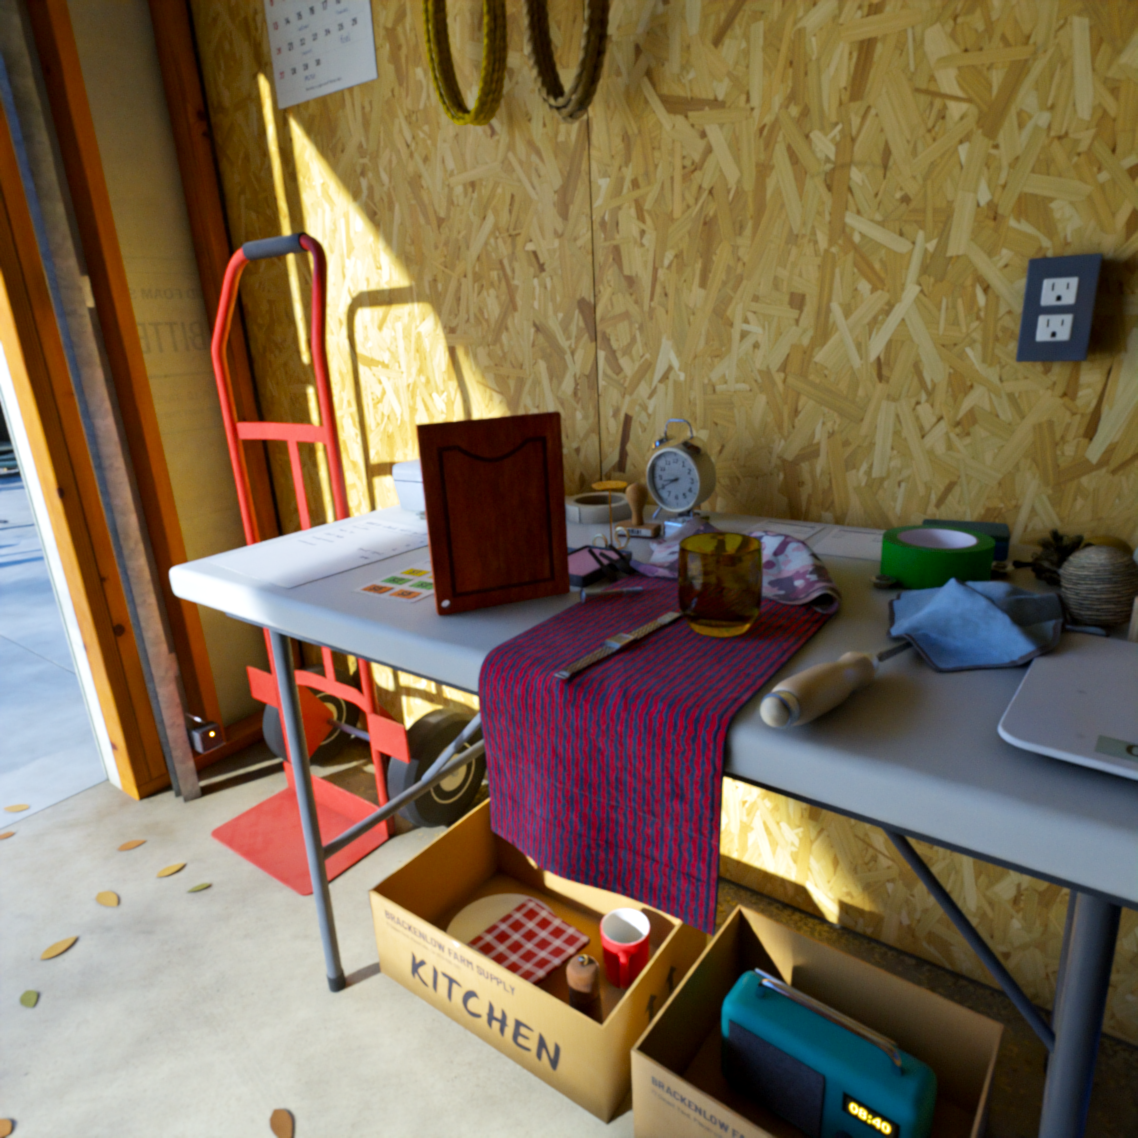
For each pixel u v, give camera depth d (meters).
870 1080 0.891
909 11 0.892
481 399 1.458
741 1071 1.006
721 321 1.132
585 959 1.050
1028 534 0.971
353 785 1.811
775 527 1.072
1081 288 0.831
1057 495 0.940
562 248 1.259
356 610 0.835
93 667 1.725
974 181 0.901
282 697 1.064
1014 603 0.683
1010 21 0.840
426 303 1.473
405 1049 1.134
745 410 1.149
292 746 1.088
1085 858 0.436
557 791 0.660
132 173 1.670
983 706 0.566
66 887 1.516
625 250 1.193
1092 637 0.630
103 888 1.508
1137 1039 1.066
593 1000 1.056
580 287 1.260
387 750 1.521
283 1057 1.131
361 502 1.768
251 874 1.525
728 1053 1.013
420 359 1.525
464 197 1.349
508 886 1.450
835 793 0.521
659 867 0.629
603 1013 1.171
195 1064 1.128
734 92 1.032
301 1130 1.025
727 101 1.040
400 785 1.528
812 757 0.525
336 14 1.401
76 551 1.607
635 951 1.183
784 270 1.058
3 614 3.147
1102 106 0.815
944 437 0.997
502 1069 1.095
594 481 1.354
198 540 1.911
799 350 1.077
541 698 0.649
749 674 0.626
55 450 1.548
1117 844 0.425
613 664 0.658
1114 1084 1.029
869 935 1.278
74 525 1.596
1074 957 0.516
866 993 1.047
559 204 1.239
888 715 0.561
